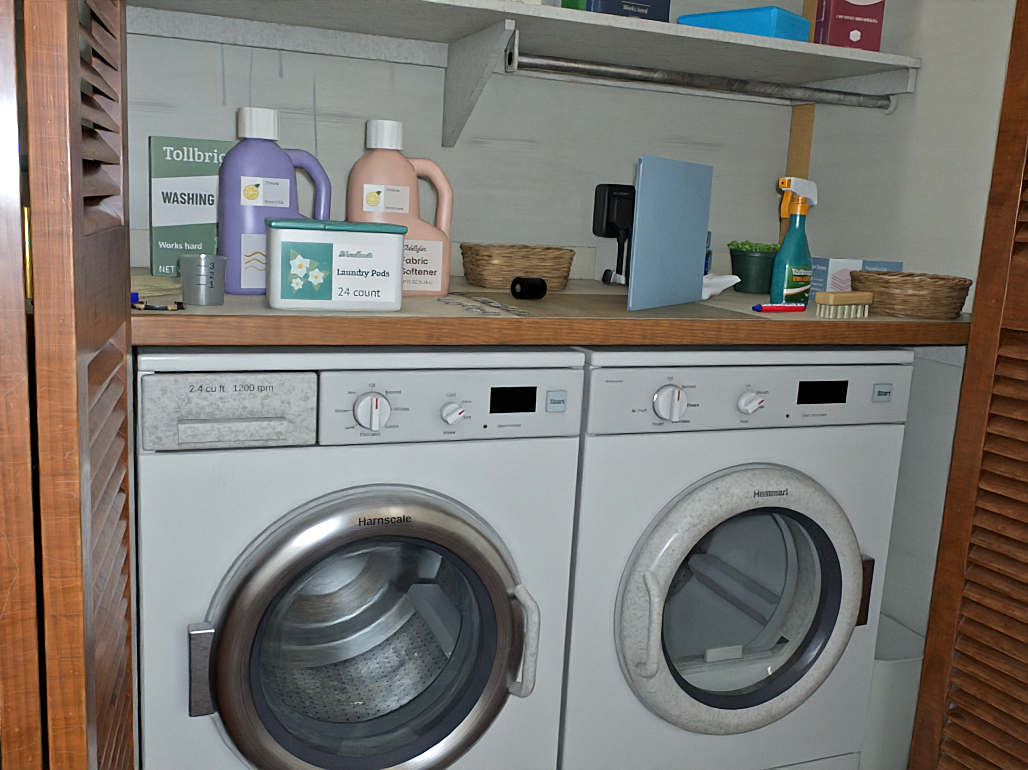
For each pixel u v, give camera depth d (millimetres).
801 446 1568
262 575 1230
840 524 1567
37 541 1854
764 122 2270
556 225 2125
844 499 1622
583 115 2100
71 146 681
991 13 1762
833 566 1599
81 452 729
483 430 1350
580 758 1523
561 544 1436
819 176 2205
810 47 1815
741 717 1569
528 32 1765
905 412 1631
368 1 1566
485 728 1395
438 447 1335
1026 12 1416
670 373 1445
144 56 1764
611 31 1709
